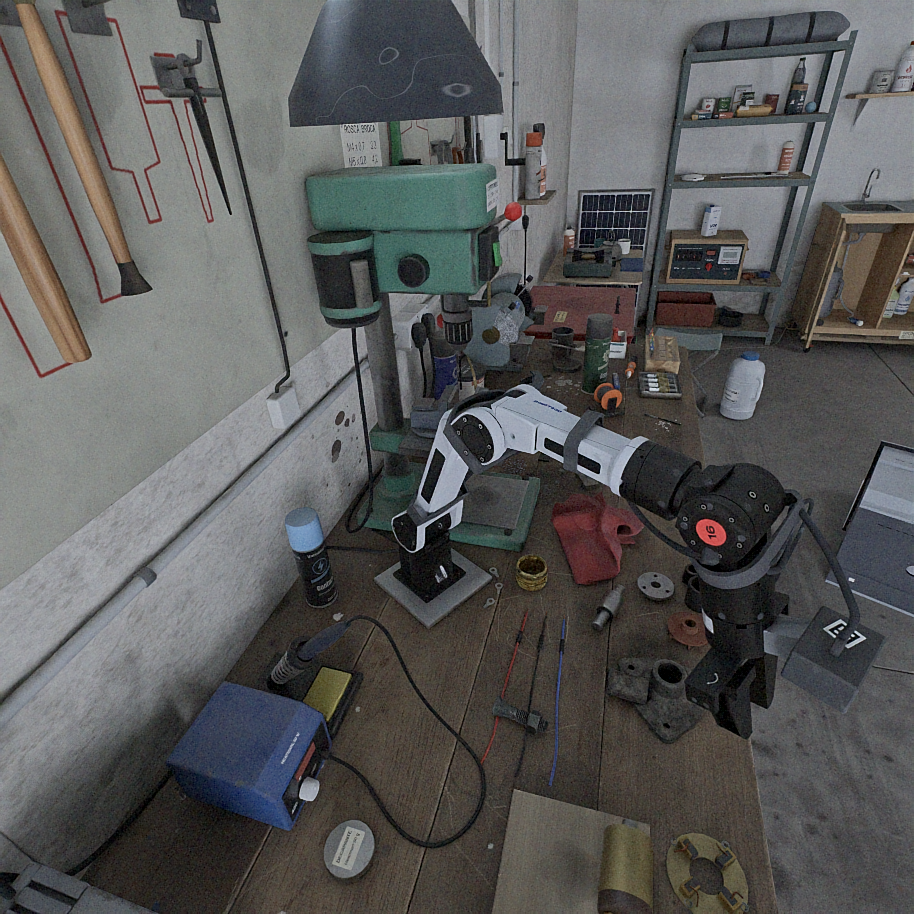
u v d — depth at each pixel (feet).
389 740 2.241
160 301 1.822
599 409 4.463
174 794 2.107
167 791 2.118
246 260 2.212
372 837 1.891
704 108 11.418
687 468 1.457
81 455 1.610
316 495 3.173
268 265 2.352
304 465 3.007
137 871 1.895
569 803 2.004
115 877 1.884
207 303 2.031
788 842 4.366
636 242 13.378
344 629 2.020
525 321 5.591
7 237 1.260
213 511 2.245
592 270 10.052
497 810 1.997
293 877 1.855
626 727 2.233
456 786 2.075
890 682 5.475
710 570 1.445
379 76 0.979
